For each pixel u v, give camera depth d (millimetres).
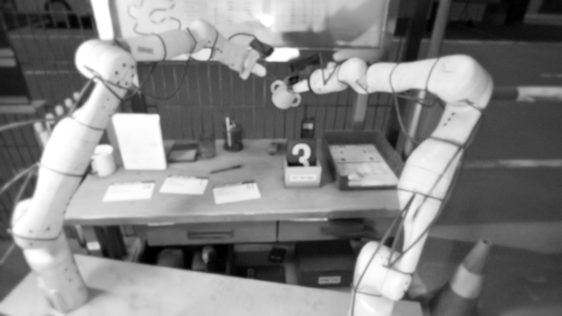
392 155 1307
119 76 724
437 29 1249
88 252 1457
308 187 1171
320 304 952
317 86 1048
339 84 988
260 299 961
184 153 1328
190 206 1068
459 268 1466
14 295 944
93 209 1041
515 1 9851
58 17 7624
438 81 668
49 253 820
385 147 1370
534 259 1951
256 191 1146
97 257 1160
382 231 1199
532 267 1898
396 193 1160
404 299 1695
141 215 1029
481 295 1727
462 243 2052
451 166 655
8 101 1359
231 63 1048
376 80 843
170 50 863
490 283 1795
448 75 652
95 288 974
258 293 978
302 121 1394
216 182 1187
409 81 741
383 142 1388
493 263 1918
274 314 921
